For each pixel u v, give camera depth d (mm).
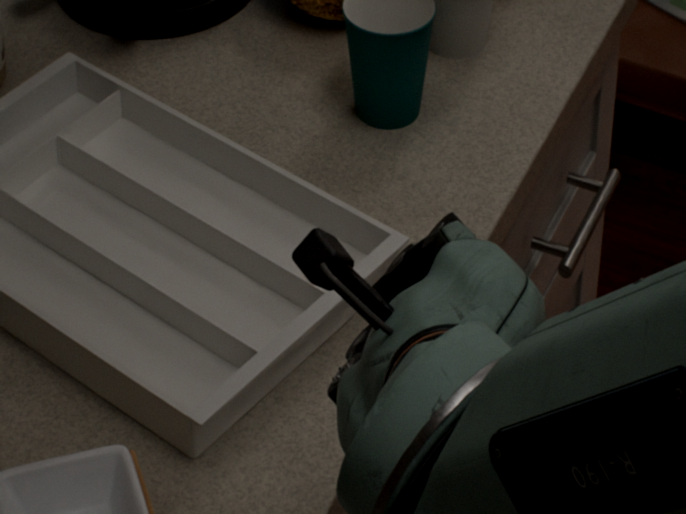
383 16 1416
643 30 2332
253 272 1267
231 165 1346
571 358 594
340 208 1285
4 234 1307
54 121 1407
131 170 1361
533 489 614
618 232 2785
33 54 1488
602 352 578
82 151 1341
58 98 1419
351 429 837
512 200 1351
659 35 2324
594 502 591
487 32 1481
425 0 1392
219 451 1159
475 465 638
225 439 1167
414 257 947
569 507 603
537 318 832
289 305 1250
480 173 1367
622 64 2287
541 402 604
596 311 602
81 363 1192
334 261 824
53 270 1278
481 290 822
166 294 1223
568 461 592
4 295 1221
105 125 1397
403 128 1408
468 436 643
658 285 573
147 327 1234
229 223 1315
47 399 1194
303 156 1383
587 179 1548
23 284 1267
